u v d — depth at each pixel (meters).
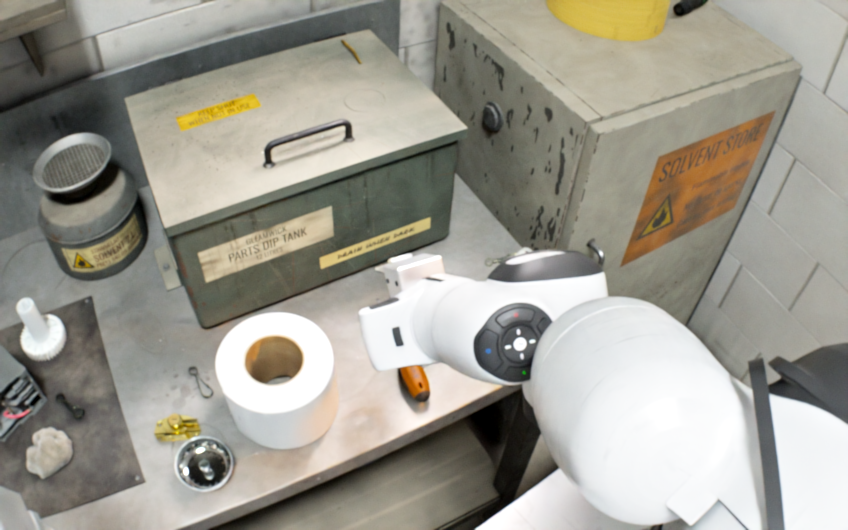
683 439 0.283
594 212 1.180
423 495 1.472
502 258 1.117
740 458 0.275
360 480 1.487
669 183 1.270
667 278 1.590
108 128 1.060
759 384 0.279
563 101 1.082
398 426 0.887
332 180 0.898
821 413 0.254
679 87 1.152
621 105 1.090
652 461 0.283
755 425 0.278
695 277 1.706
